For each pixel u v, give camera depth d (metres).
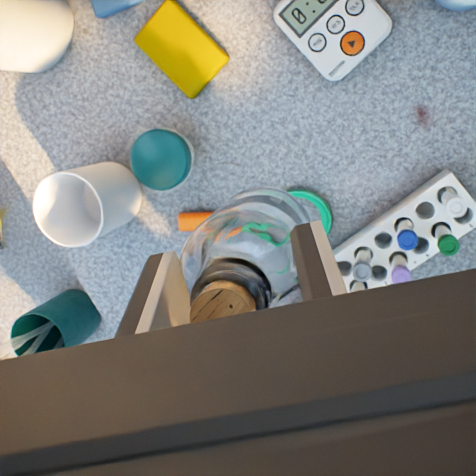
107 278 0.612
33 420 0.080
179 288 0.151
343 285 0.114
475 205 0.475
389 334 0.079
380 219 0.512
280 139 0.534
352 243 0.507
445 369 0.071
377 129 0.511
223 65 0.523
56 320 0.671
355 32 0.479
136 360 0.087
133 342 0.091
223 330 0.088
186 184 0.566
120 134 0.570
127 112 0.563
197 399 0.076
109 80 0.559
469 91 0.486
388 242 0.518
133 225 0.590
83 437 0.075
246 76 0.527
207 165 0.556
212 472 0.068
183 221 0.560
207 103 0.542
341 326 0.083
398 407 0.070
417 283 0.088
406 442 0.066
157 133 0.518
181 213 0.564
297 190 0.531
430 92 0.494
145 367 0.085
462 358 0.072
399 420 0.069
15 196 0.753
